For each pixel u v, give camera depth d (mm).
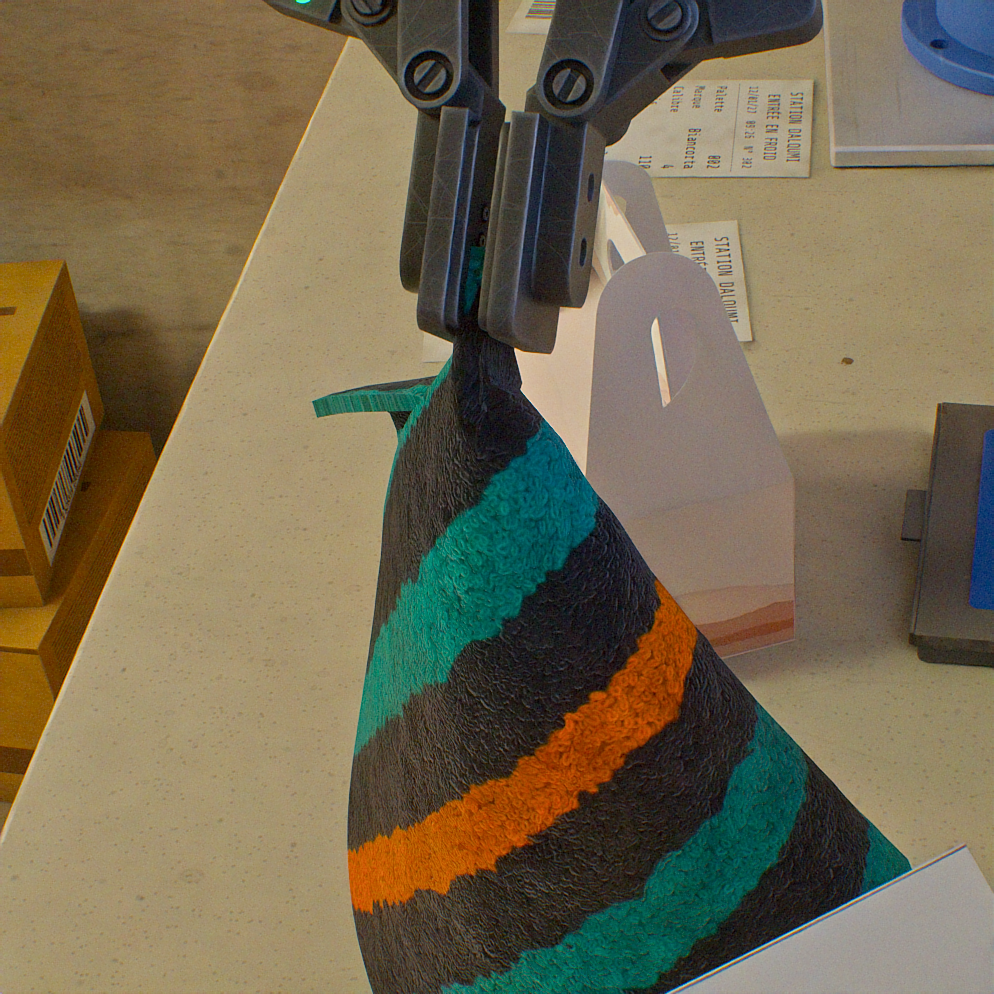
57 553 1769
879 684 630
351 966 569
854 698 626
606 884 422
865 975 330
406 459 415
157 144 1775
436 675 415
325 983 566
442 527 396
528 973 445
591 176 387
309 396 767
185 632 678
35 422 1723
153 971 574
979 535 655
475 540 390
